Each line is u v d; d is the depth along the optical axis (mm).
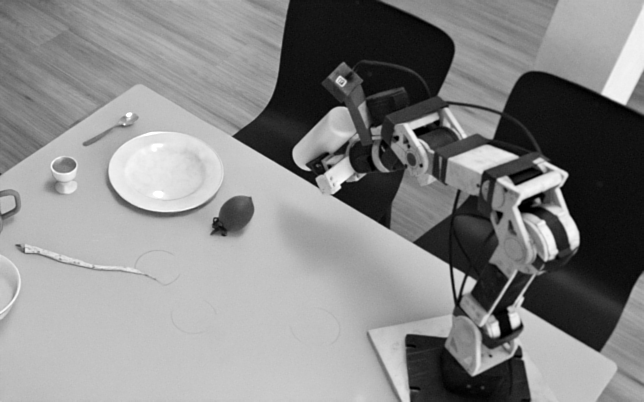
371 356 1423
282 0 3433
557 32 1927
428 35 1931
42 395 1381
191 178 1695
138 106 1850
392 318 1474
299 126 2240
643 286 2466
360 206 2079
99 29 3316
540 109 1842
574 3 1866
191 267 1553
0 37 3288
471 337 1268
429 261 1557
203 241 1594
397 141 1299
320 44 2120
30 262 1564
